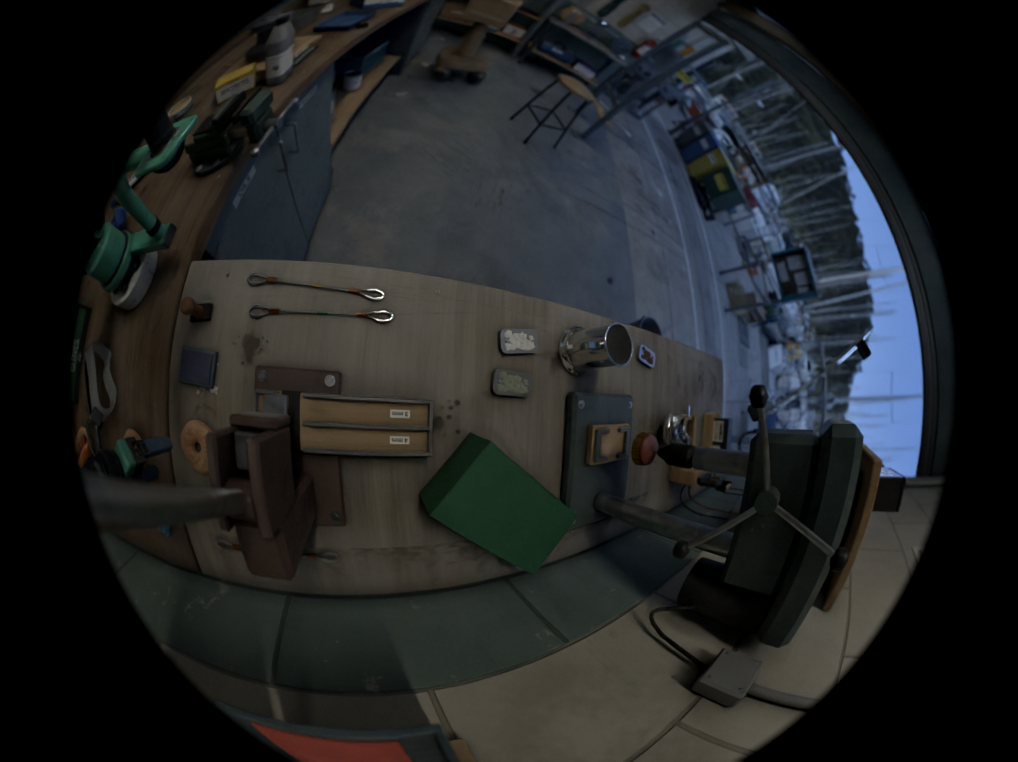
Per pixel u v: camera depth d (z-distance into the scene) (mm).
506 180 1559
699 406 895
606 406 583
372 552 368
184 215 172
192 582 135
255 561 140
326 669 155
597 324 623
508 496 395
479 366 480
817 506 155
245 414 180
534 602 402
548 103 1843
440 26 1176
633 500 682
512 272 1554
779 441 231
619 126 2457
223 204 247
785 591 150
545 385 545
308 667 142
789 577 156
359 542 360
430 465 431
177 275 191
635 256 2179
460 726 124
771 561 193
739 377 3639
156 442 111
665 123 3636
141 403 146
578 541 582
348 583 337
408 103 1191
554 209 1743
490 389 488
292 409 301
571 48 1577
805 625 120
